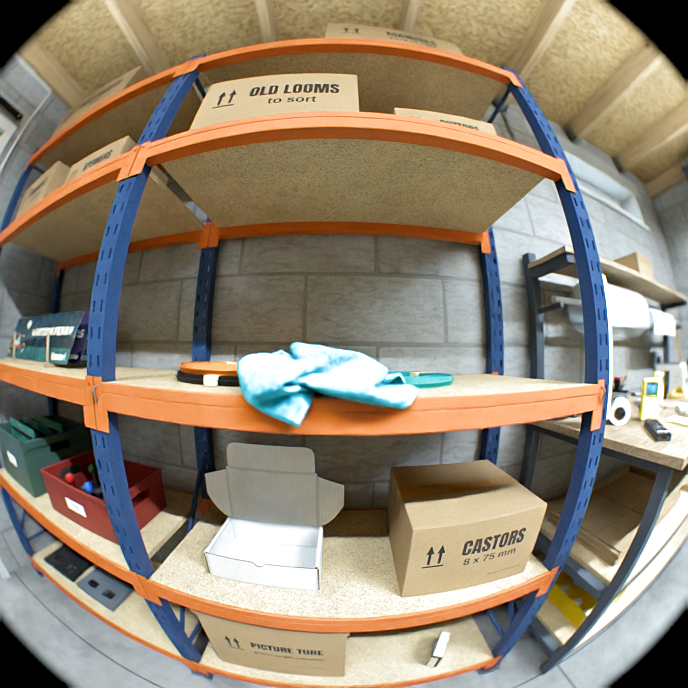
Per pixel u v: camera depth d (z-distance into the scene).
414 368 0.809
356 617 0.327
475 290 0.823
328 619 0.320
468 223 0.731
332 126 0.363
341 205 0.689
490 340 0.778
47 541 0.500
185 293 0.817
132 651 0.253
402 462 0.793
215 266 0.805
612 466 0.787
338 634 0.351
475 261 0.829
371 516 0.721
